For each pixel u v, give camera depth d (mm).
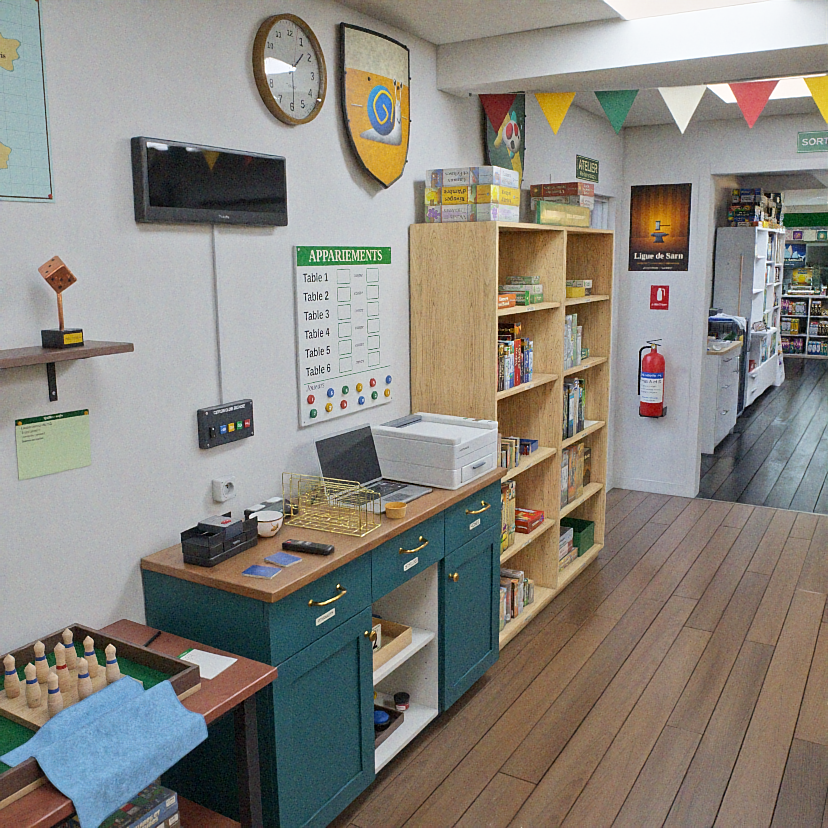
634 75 3234
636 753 2869
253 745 1990
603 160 5403
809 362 13139
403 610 2999
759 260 9191
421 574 2932
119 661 1977
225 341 2531
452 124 3630
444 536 2880
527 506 4121
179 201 2261
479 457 3081
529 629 3852
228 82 2443
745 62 3004
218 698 1841
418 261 3382
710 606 4068
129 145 2156
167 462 2369
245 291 2588
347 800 2478
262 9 2538
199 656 2032
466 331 3320
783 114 5190
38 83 1910
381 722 2852
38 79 1909
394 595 3009
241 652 2156
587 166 5139
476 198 3265
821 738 2927
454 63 3425
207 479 2515
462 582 3050
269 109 2599
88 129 2044
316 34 2774
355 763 2514
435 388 3437
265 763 2180
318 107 2760
